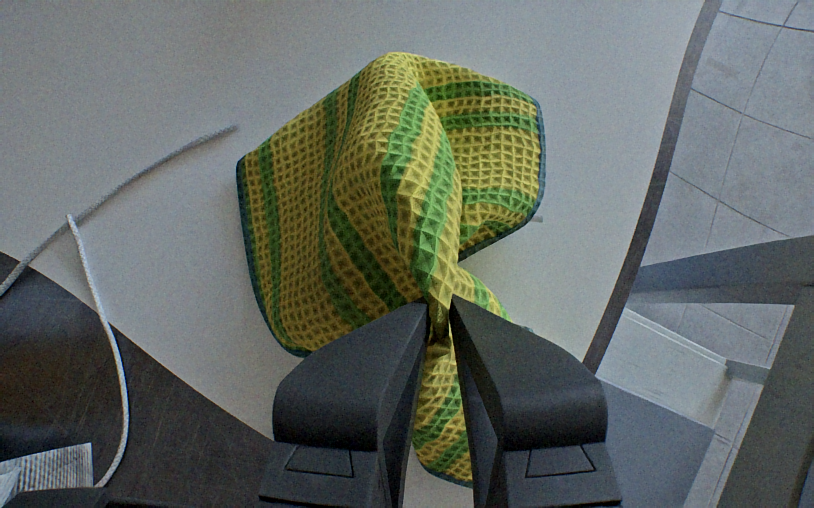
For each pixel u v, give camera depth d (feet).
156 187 0.787
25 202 0.822
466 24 0.764
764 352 3.151
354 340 0.320
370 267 0.590
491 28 0.759
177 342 0.746
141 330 0.756
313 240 0.656
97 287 0.778
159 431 0.742
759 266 0.833
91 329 0.782
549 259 0.703
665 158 0.713
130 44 0.844
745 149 3.360
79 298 0.780
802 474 0.587
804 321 0.675
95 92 0.838
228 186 0.769
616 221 0.699
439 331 0.427
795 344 0.672
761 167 3.328
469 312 0.392
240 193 0.751
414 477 0.682
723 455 3.089
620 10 0.742
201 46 0.818
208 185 0.774
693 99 3.458
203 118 0.793
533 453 0.218
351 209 0.568
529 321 0.695
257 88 0.788
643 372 2.579
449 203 0.478
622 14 0.740
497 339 0.318
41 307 0.800
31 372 0.785
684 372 2.545
